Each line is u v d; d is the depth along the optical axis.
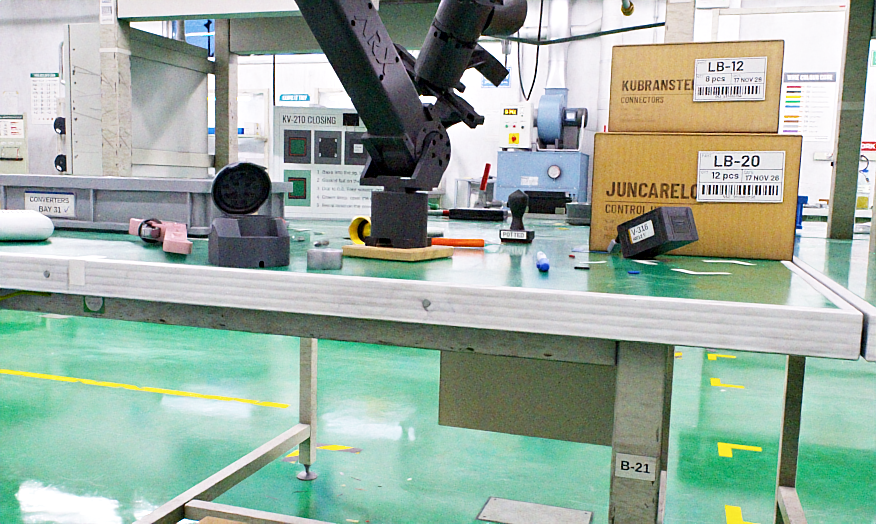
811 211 4.077
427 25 1.642
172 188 1.027
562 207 1.924
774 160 0.927
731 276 0.754
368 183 0.847
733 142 0.940
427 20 1.641
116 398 3.110
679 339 0.583
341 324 0.735
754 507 2.219
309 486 2.278
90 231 1.087
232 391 3.260
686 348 4.407
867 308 0.565
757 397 3.403
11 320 4.659
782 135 0.923
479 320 0.628
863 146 6.746
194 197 1.027
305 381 2.297
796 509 1.789
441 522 2.062
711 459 2.604
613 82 0.994
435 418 2.968
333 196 1.562
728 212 0.949
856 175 1.430
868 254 1.080
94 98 1.531
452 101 0.933
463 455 2.574
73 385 3.282
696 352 4.306
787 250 0.935
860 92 1.415
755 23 6.908
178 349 4.014
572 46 7.394
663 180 0.967
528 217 1.927
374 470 2.418
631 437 0.656
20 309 0.849
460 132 7.799
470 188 7.784
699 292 0.630
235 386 3.339
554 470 2.462
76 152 1.556
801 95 6.851
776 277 0.756
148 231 0.884
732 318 0.570
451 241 0.992
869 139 6.733
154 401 3.084
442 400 1.744
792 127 6.898
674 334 0.584
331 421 2.895
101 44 1.449
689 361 4.076
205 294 0.701
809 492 2.341
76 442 2.592
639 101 0.985
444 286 0.634
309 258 0.715
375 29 0.759
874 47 6.653
